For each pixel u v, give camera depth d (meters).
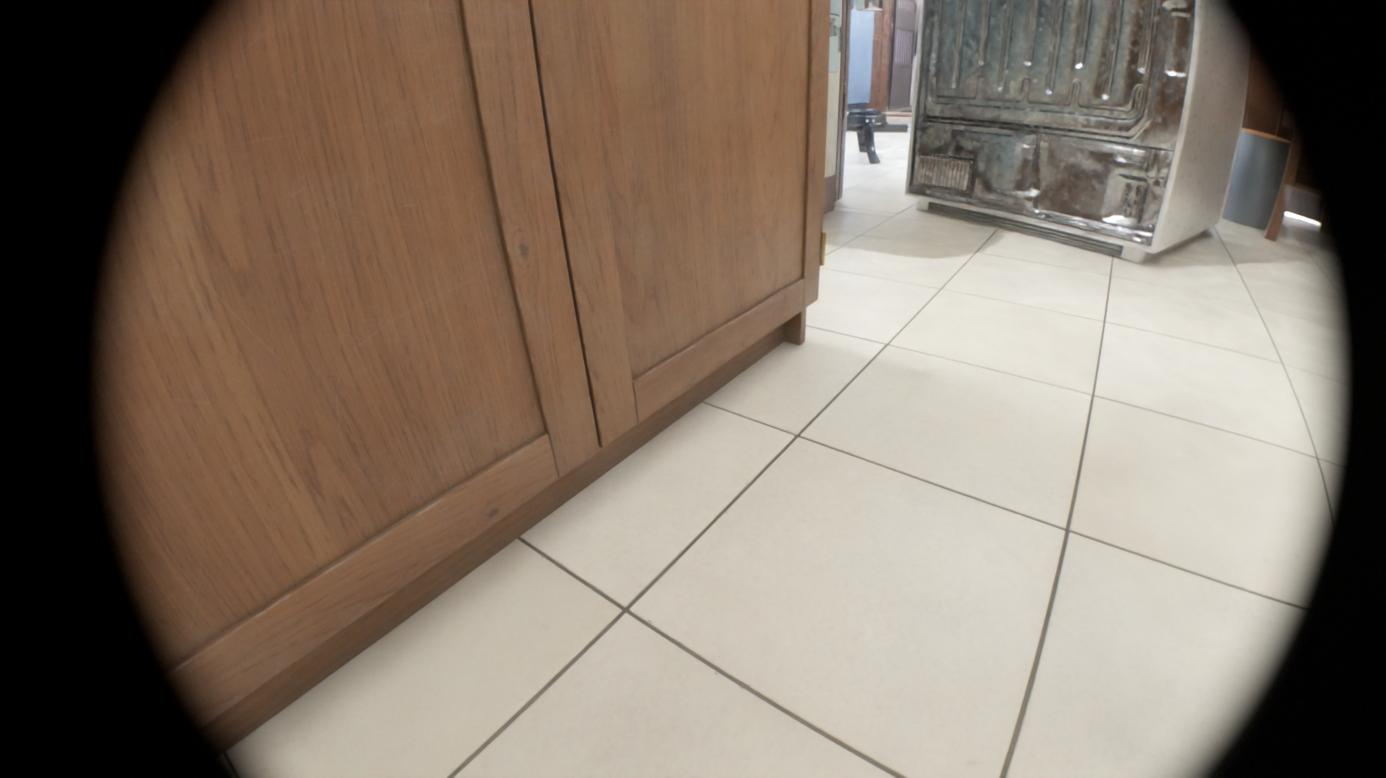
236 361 0.264
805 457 0.625
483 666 0.406
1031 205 1.358
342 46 0.264
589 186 0.427
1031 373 0.774
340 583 0.337
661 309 0.546
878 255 1.289
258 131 0.244
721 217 0.588
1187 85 0.982
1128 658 0.382
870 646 0.414
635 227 0.487
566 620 0.444
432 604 0.458
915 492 0.566
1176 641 0.388
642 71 0.444
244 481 0.280
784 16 0.583
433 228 0.339
